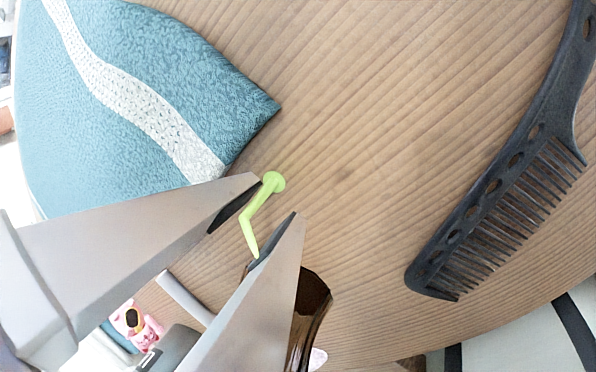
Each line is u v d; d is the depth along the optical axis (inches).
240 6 3.41
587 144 2.27
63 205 10.12
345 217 4.58
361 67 3.33
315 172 4.36
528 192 3.11
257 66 3.82
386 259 4.71
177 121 4.59
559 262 3.26
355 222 4.56
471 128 3.13
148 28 3.79
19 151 11.72
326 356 7.23
